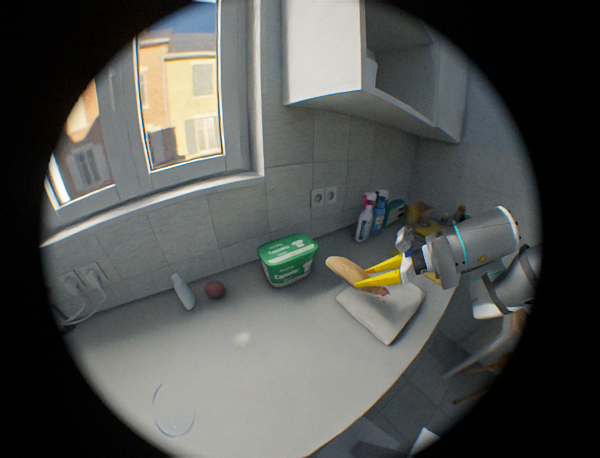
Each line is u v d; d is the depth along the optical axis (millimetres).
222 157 559
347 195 823
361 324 442
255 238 660
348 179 776
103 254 354
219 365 340
